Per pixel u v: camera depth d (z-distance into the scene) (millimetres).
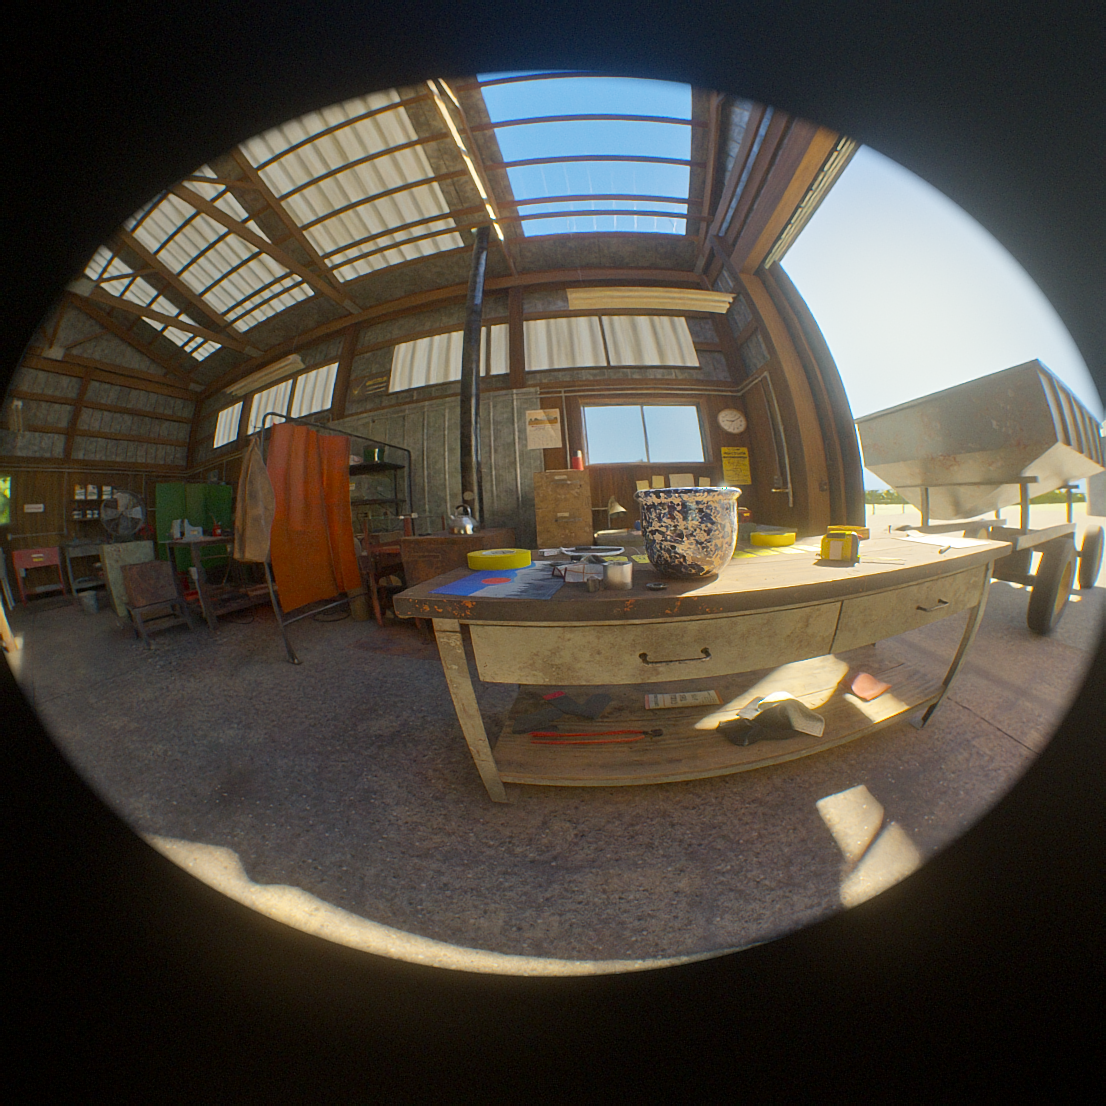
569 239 2371
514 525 3051
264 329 3015
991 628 669
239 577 2812
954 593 410
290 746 671
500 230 2079
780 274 1527
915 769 259
